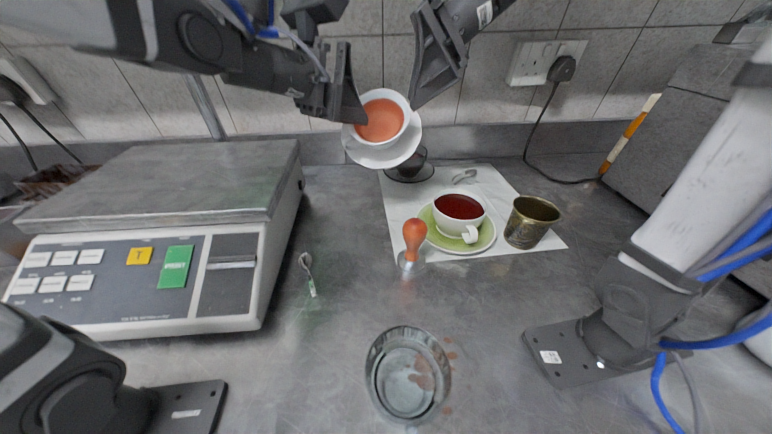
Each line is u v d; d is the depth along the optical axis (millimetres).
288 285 400
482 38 538
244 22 210
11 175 665
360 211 541
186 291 322
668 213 210
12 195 616
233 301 317
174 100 584
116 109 590
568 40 526
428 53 324
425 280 402
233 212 346
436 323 348
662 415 266
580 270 411
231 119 622
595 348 298
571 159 700
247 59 269
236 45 239
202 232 354
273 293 389
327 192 599
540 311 358
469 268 419
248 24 216
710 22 544
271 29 262
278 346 328
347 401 281
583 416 267
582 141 700
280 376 301
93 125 611
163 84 560
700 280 193
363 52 542
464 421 265
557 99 638
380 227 501
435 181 625
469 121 663
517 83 571
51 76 537
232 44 235
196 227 359
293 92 325
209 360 317
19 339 161
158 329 310
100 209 351
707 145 181
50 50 507
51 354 175
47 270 330
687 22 541
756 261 354
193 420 262
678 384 287
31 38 492
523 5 504
